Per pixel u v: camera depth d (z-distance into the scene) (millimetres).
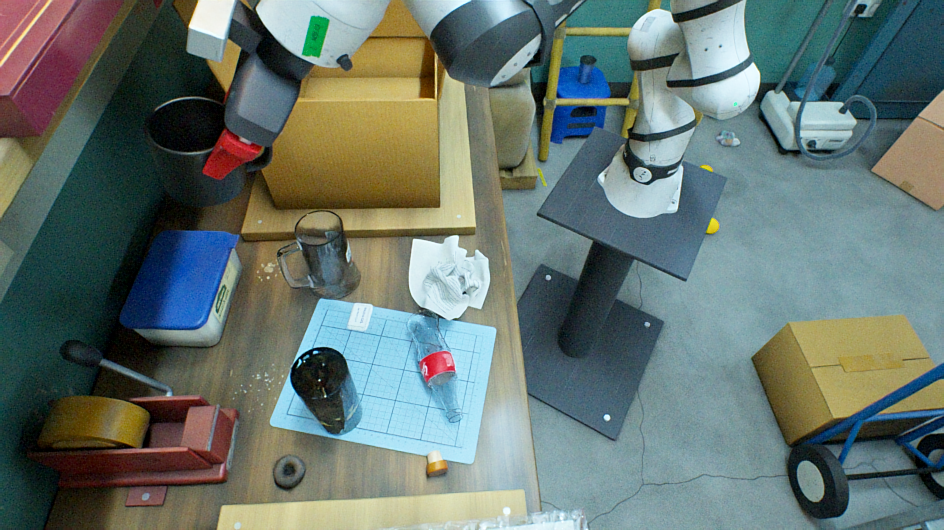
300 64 433
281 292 879
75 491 683
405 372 800
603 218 1129
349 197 937
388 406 768
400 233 950
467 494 647
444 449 735
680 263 1066
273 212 950
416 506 636
